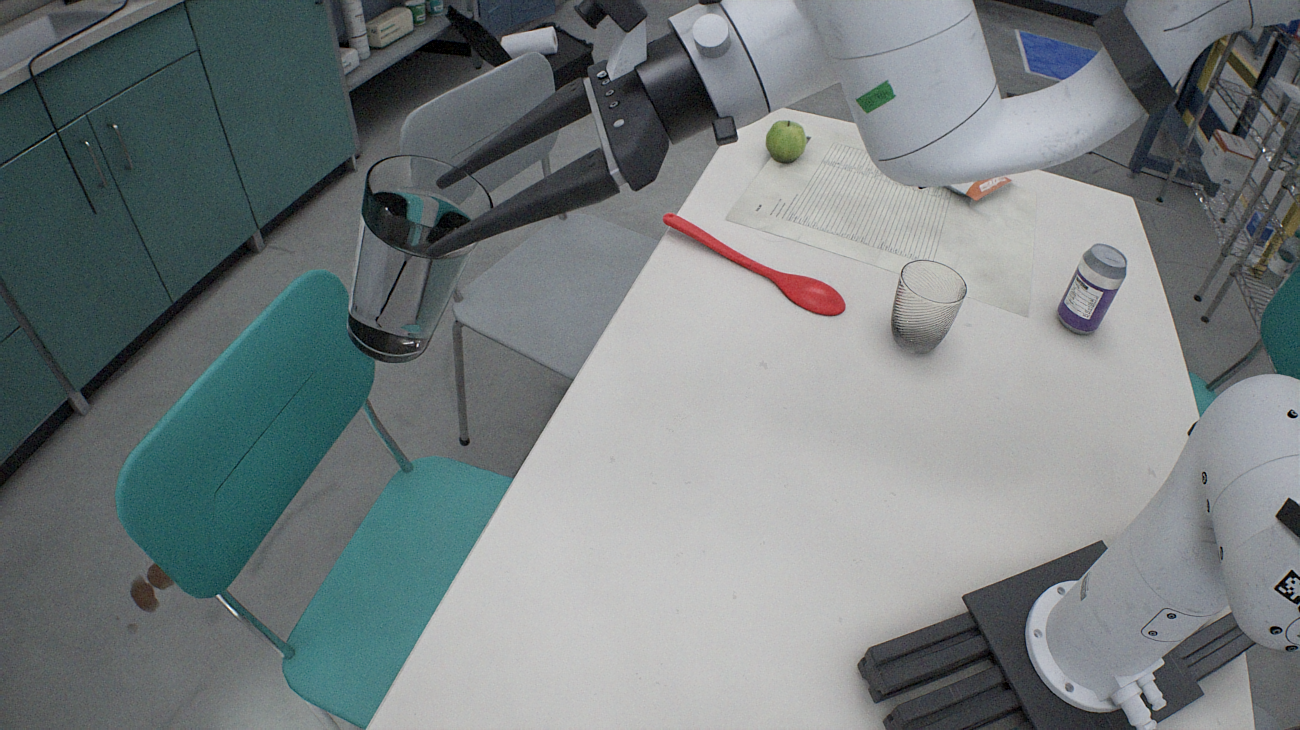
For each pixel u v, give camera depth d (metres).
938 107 0.303
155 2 1.528
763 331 0.904
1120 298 0.985
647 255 1.494
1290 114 2.022
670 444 0.772
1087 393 0.839
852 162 1.230
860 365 0.865
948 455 0.766
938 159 0.317
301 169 2.288
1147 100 0.254
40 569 1.354
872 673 0.564
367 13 3.099
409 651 0.876
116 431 1.664
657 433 0.782
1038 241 1.083
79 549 1.404
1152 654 0.457
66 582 1.340
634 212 2.417
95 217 1.573
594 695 0.573
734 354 0.873
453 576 0.960
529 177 2.573
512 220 0.376
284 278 2.136
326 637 0.880
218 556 0.730
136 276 1.751
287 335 0.801
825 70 0.369
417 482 1.071
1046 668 0.530
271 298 2.065
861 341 0.896
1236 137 2.353
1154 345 0.910
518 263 1.466
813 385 0.839
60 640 1.241
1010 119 0.313
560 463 0.750
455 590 0.639
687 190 2.529
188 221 1.883
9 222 1.340
